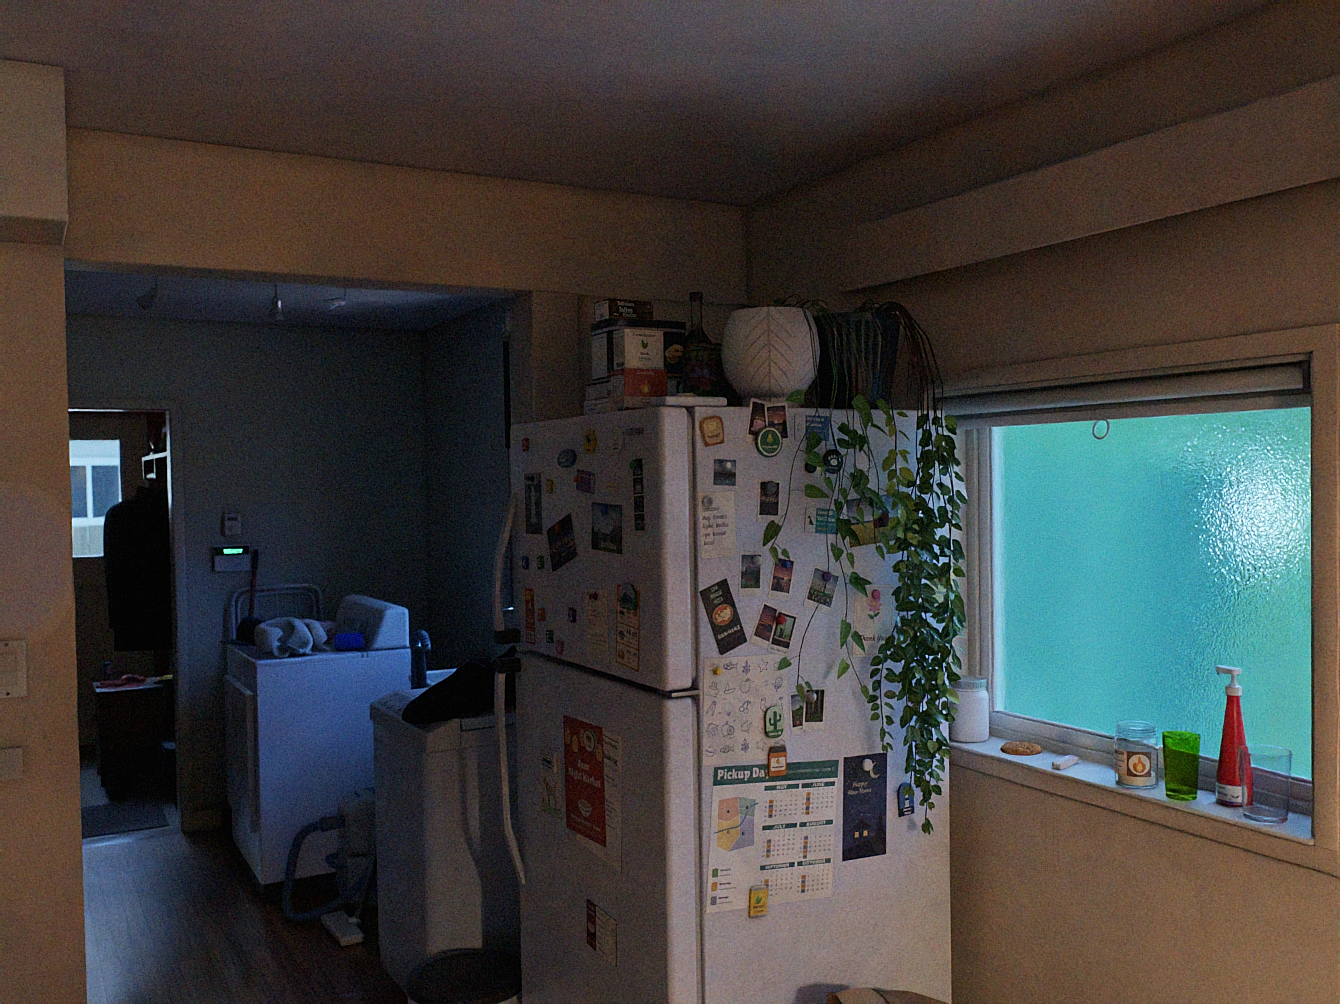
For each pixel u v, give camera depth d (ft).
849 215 9.583
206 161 8.588
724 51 6.929
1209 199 6.359
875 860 8.056
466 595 17.952
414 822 11.020
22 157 6.890
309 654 14.910
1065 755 8.195
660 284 10.470
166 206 8.460
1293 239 6.294
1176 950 7.061
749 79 7.425
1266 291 6.437
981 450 8.911
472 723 10.884
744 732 7.508
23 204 6.896
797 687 7.464
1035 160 7.846
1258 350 6.450
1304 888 6.345
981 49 6.969
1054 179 7.290
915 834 8.230
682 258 10.577
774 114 8.152
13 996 7.650
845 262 9.121
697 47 6.857
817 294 9.991
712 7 6.277
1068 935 7.789
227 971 12.635
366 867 14.236
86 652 23.840
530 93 7.621
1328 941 6.236
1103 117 7.354
